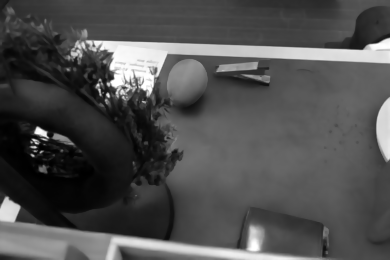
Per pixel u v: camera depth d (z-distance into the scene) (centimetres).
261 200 44.3
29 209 28.0
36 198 27.8
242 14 178.3
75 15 189.3
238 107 53.0
